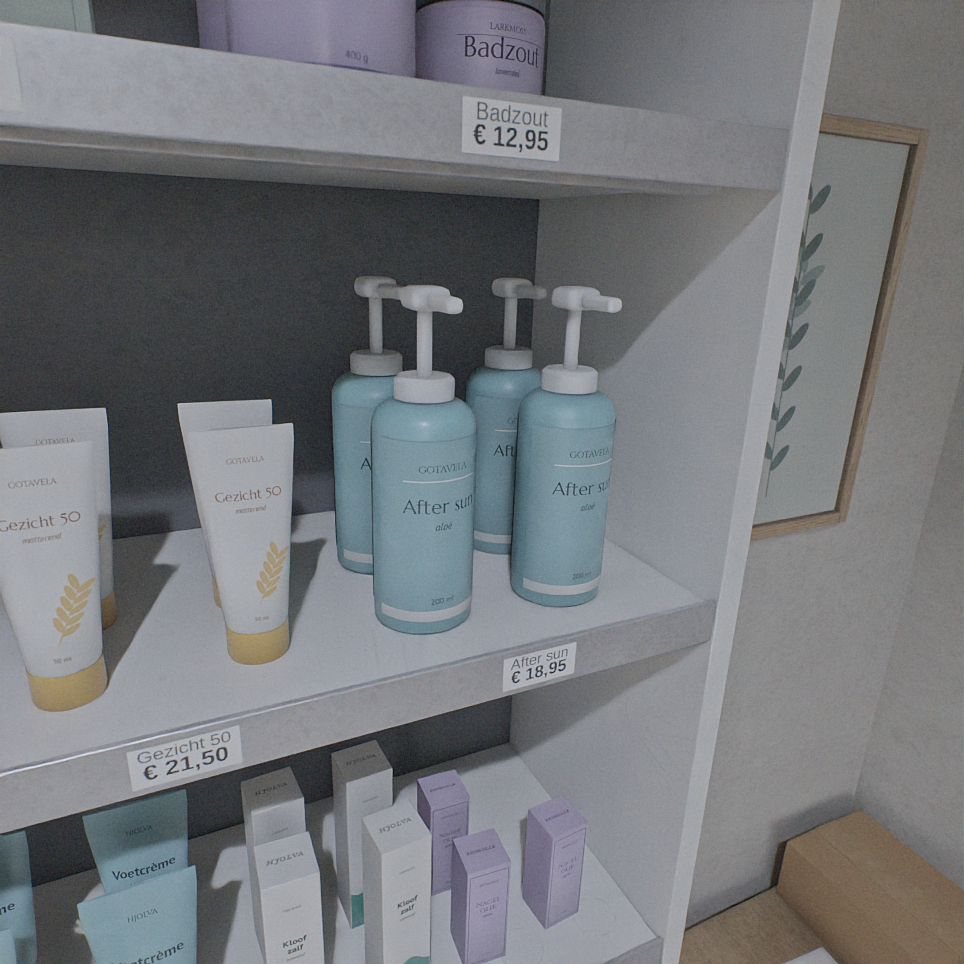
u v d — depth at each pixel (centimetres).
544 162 29.7
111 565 38.4
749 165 34.3
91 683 32.4
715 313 40.7
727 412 40.7
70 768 28.7
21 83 21.6
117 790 29.9
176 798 45.0
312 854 42.5
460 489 36.9
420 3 40.6
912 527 100.2
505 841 60.8
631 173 31.6
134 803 43.9
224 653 36.7
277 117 24.9
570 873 52.5
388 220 51.6
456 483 36.6
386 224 51.6
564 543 40.8
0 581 30.0
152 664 35.6
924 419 93.7
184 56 23.1
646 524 48.6
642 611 42.4
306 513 55.7
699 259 41.4
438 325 55.8
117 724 31.2
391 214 51.6
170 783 30.9
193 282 47.2
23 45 21.3
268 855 42.3
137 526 50.4
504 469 47.1
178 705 32.6
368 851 44.9
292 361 51.7
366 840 45.0
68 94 22.1
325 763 63.8
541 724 66.1
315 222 49.5
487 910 48.8
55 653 31.0
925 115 77.0
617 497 51.3
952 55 76.1
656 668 49.4
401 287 39.4
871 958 92.5
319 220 49.5
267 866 41.6
